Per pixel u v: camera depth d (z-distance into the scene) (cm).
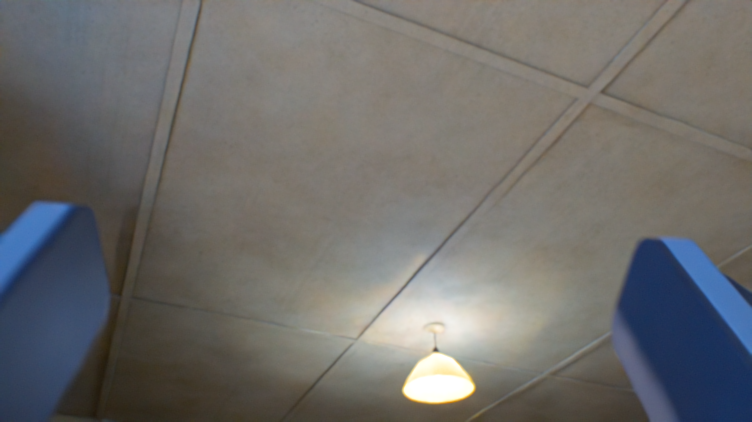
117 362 350.8
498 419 430.5
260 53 178.9
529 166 217.6
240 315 306.6
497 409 414.7
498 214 241.2
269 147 210.4
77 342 9.1
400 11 167.9
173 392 387.5
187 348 336.6
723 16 169.7
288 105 195.1
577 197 233.0
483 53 178.2
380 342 331.8
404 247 259.2
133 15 168.5
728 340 7.4
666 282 8.9
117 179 223.3
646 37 174.1
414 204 235.9
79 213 8.9
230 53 178.8
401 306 300.0
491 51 178.5
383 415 422.9
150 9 167.0
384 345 332.9
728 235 253.4
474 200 234.1
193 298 292.8
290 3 165.7
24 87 188.7
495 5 166.5
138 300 292.3
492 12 168.3
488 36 174.6
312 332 320.0
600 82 187.1
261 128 203.1
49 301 8.1
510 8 167.3
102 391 383.5
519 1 165.6
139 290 286.6
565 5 166.7
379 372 364.0
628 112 197.0
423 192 230.1
